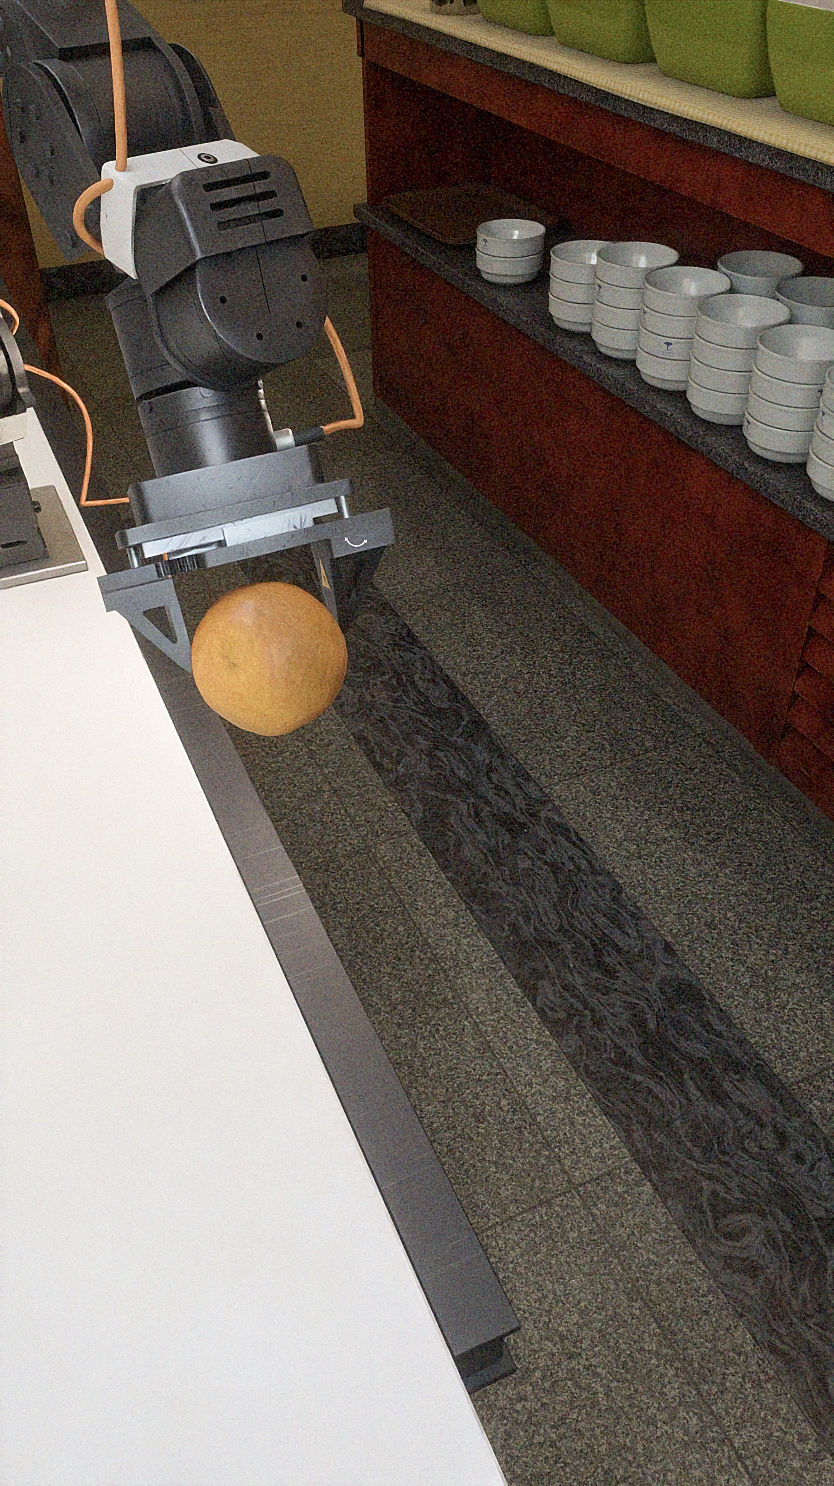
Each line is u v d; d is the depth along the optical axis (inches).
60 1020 22.78
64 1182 20.15
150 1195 19.95
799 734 69.08
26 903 25.17
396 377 108.92
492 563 92.77
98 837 26.72
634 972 60.88
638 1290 48.13
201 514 19.70
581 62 68.97
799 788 69.53
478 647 83.80
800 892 65.14
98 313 137.14
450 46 80.25
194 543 20.03
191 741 29.55
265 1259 19.07
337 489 20.28
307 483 20.27
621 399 75.52
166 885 25.54
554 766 73.63
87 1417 17.27
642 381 72.75
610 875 66.27
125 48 19.15
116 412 115.62
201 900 25.18
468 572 91.75
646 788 71.95
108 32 18.99
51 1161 20.46
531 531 92.47
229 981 23.48
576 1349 46.36
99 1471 16.73
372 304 108.87
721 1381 45.41
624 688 79.87
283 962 23.99
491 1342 18.22
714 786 72.03
